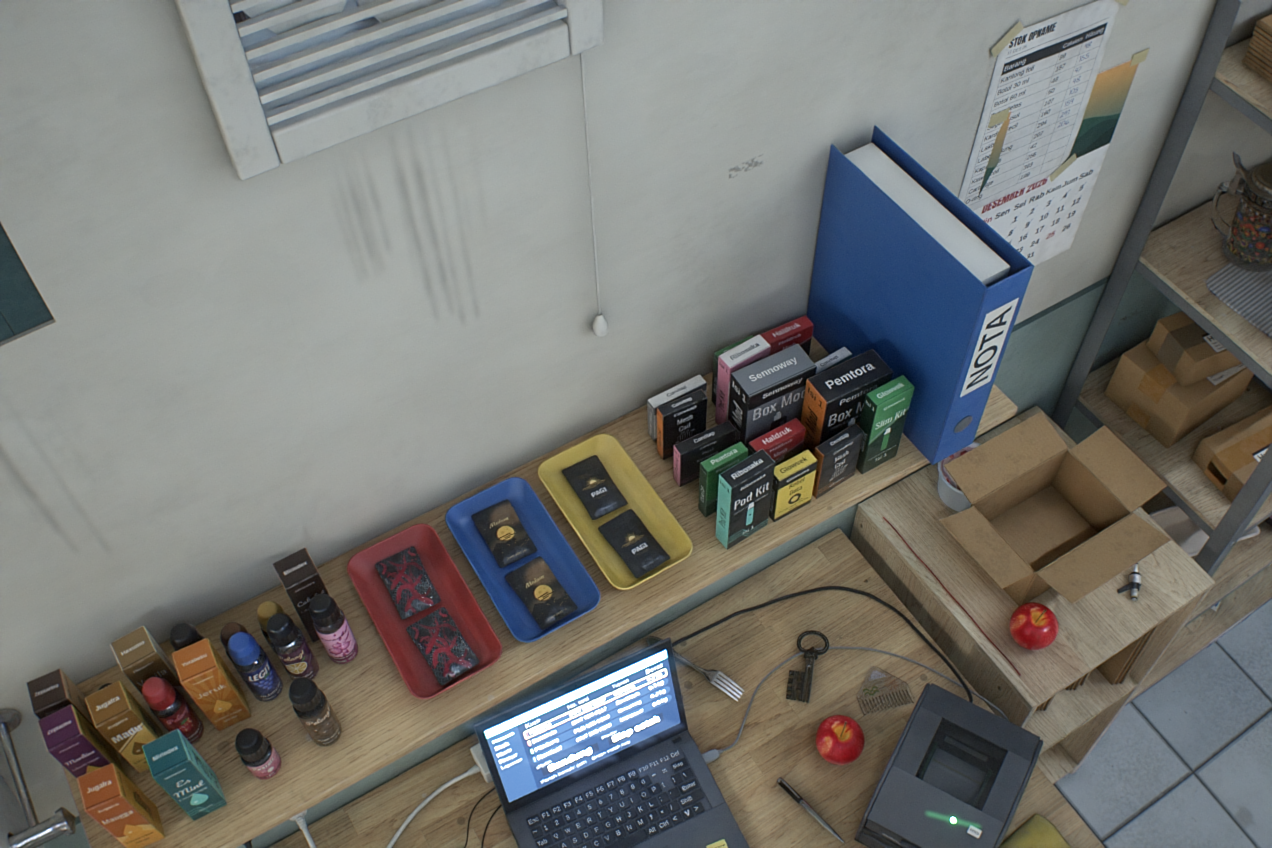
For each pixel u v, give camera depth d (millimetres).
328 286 1116
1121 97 1660
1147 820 2693
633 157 1216
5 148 848
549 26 1024
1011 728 1793
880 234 1362
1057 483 2158
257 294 1077
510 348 1323
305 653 1279
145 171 929
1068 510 2145
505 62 1017
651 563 1392
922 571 2076
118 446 1113
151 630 1328
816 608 2090
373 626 1360
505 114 1086
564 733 1818
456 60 997
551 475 1473
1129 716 2849
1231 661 2929
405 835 1860
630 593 1381
